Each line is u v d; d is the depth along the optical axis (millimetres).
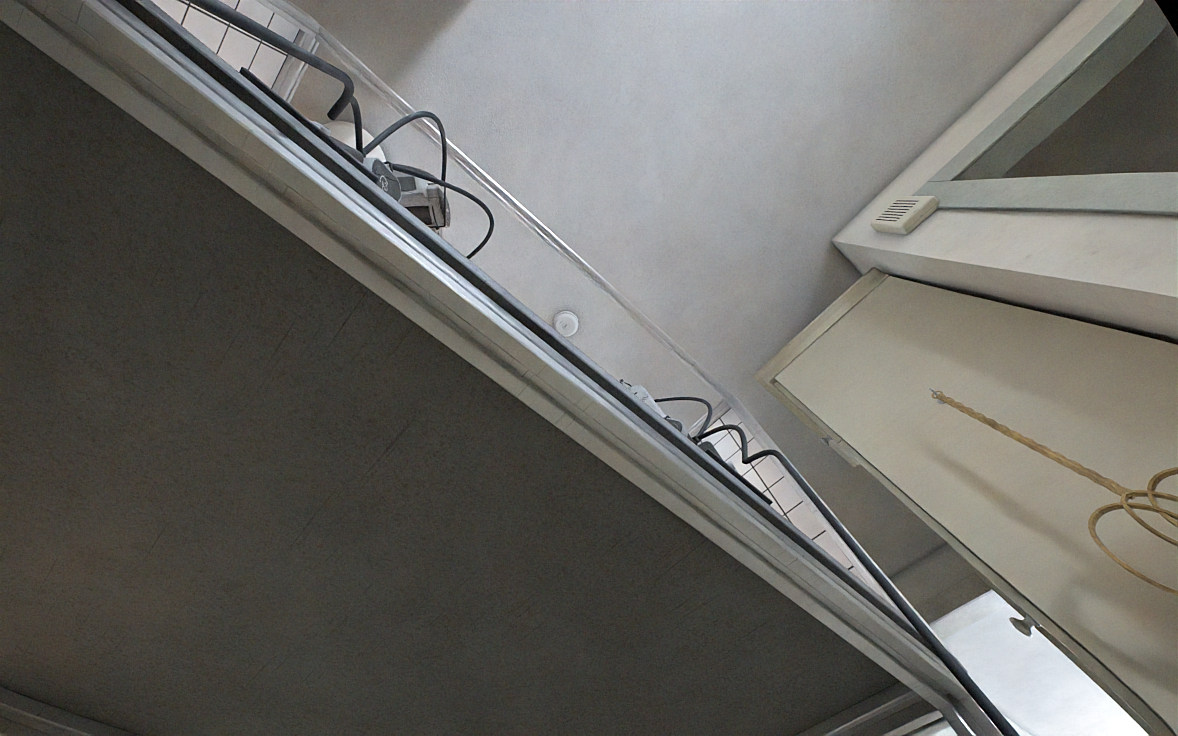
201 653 595
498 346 367
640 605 564
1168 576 682
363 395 435
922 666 546
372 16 1429
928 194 1419
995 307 1162
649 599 559
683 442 460
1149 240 858
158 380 426
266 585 544
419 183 709
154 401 436
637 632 586
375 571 536
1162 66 1499
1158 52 1482
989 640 2739
